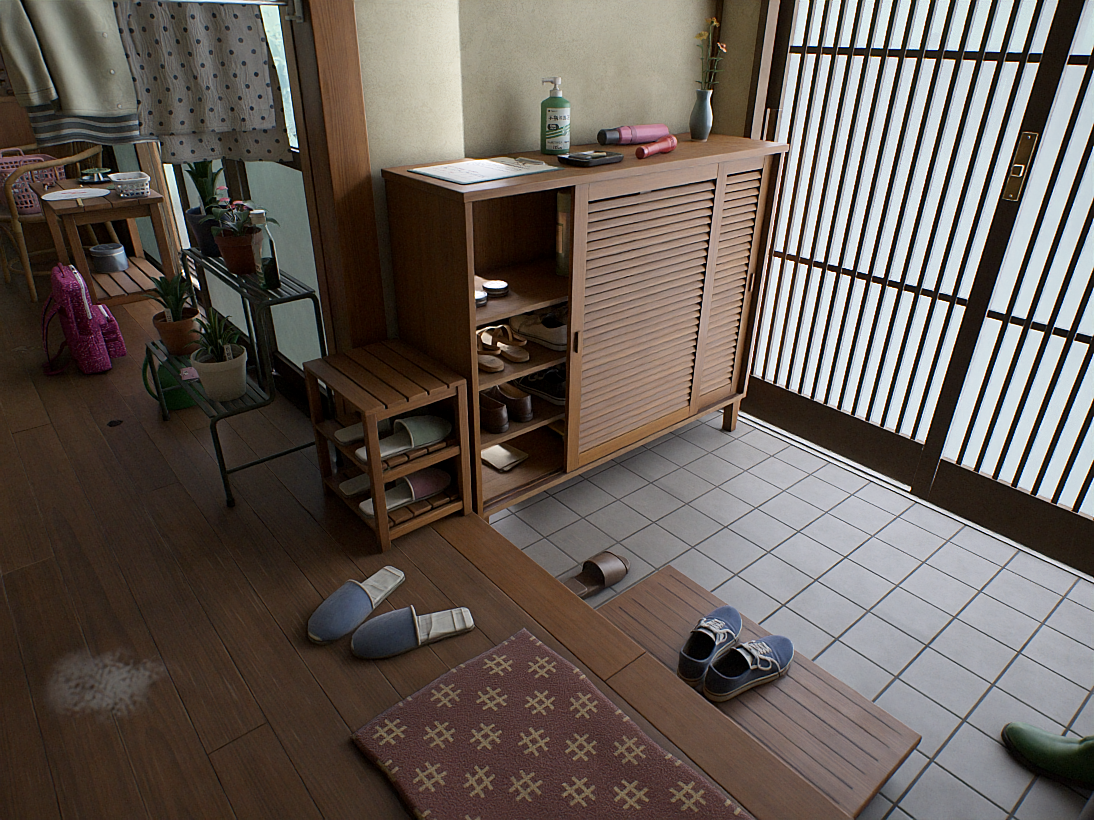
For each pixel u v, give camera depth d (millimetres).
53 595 1741
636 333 2251
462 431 1910
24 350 3025
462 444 1928
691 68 2514
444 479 2026
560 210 2115
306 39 1703
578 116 2275
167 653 1585
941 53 2050
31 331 3210
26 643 1607
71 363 2916
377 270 2003
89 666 1551
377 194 1937
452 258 1768
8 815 1259
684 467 2634
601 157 2043
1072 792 1526
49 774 1328
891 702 1725
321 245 1992
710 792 1297
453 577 1811
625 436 2404
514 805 1277
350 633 1646
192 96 1668
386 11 1774
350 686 1511
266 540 1933
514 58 2051
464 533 1968
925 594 2055
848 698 1614
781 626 1940
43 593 1747
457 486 2052
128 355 2990
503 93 2070
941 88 2098
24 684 1508
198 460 2281
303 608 1710
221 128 1713
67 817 1257
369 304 2027
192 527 1980
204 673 1537
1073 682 1783
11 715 1440
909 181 2219
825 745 1509
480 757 1360
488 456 2344
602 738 1395
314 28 1667
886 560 2185
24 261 3458
